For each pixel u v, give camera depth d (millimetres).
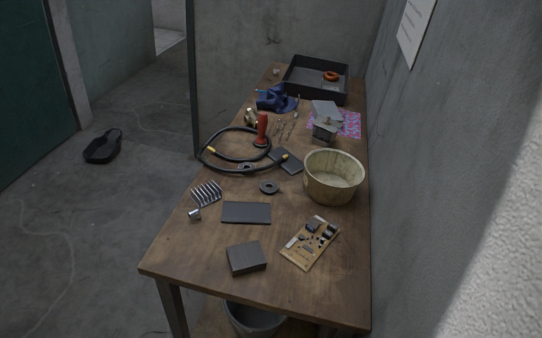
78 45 2390
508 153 307
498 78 352
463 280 337
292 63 1555
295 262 702
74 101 2235
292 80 1494
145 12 3183
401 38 924
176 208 790
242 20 1624
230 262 658
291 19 1569
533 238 243
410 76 760
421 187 535
